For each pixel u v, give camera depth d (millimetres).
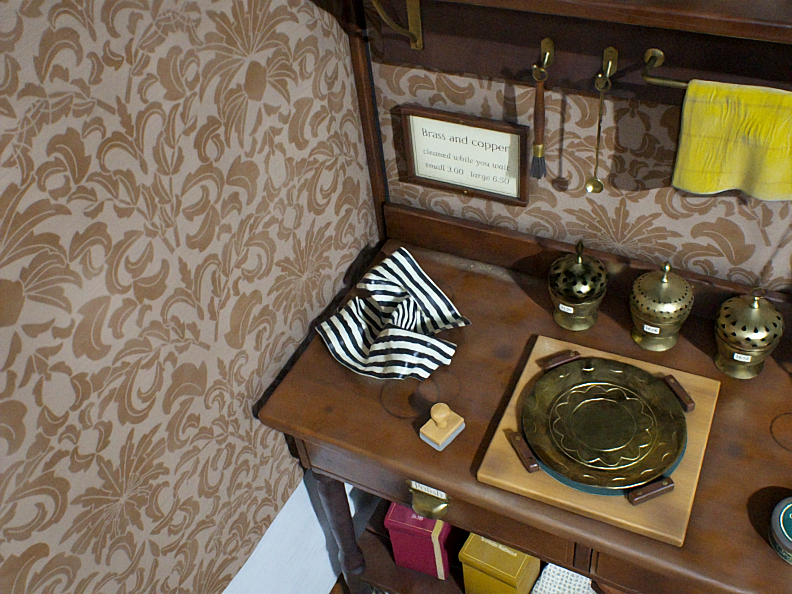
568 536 1043
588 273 1209
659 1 838
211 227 1052
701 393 1143
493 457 1100
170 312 1022
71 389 903
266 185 1143
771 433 1107
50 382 872
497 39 1107
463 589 1542
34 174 782
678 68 1018
